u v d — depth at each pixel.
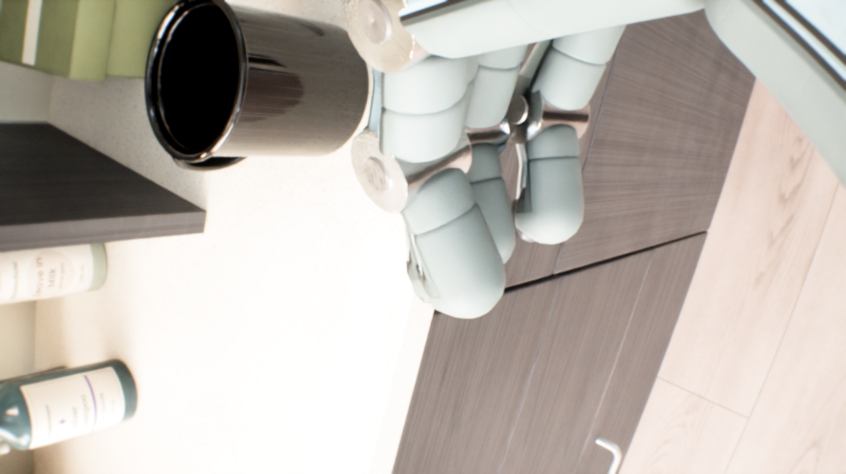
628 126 0.610
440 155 0.104
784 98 0.052
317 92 0.369
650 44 0.589
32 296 0.549
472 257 0.109
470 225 0.109
